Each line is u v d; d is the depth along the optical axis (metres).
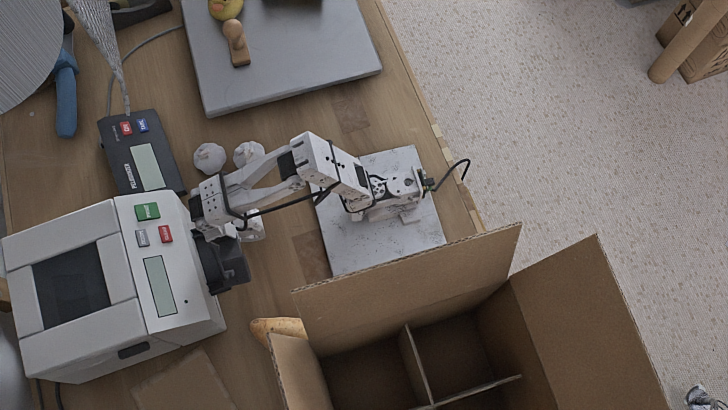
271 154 0.672
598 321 0.533
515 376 0.653
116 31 1.000
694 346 1.677
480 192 1.845
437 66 2.006
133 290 0.695
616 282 0.517
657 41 2.059
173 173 0.883
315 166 0.635
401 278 0.543
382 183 0.823
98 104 0.951
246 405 0.789
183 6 0.979
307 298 0.520
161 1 0.986
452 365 0.802
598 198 1.841
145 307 0.691
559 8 2.102
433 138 0.932
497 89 1.977
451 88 1.976
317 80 0.929
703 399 1.508
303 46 0.951
